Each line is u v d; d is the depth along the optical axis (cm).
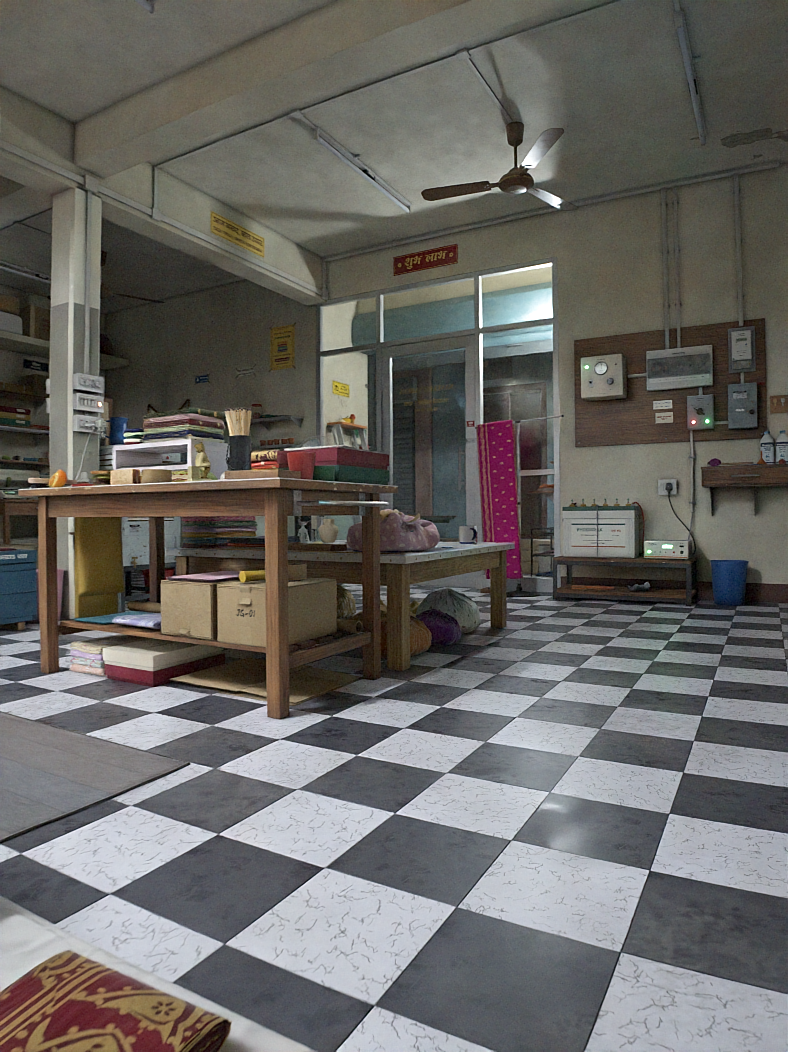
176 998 64.8
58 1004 62.7
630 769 158.7
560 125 403.8
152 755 168.6
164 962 88.9
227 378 687.9
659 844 121.5
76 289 398.1
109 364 754.5
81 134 390.8
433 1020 78.4
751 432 453.3
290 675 249.3
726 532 463.6
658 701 216.5
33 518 704.8
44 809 135.6
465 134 415.0
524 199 504.2
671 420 478.9
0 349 671.3
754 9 299.4
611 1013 78.7
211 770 160.2
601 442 503.6
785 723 190.1
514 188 403.8
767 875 109.0
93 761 163.7
